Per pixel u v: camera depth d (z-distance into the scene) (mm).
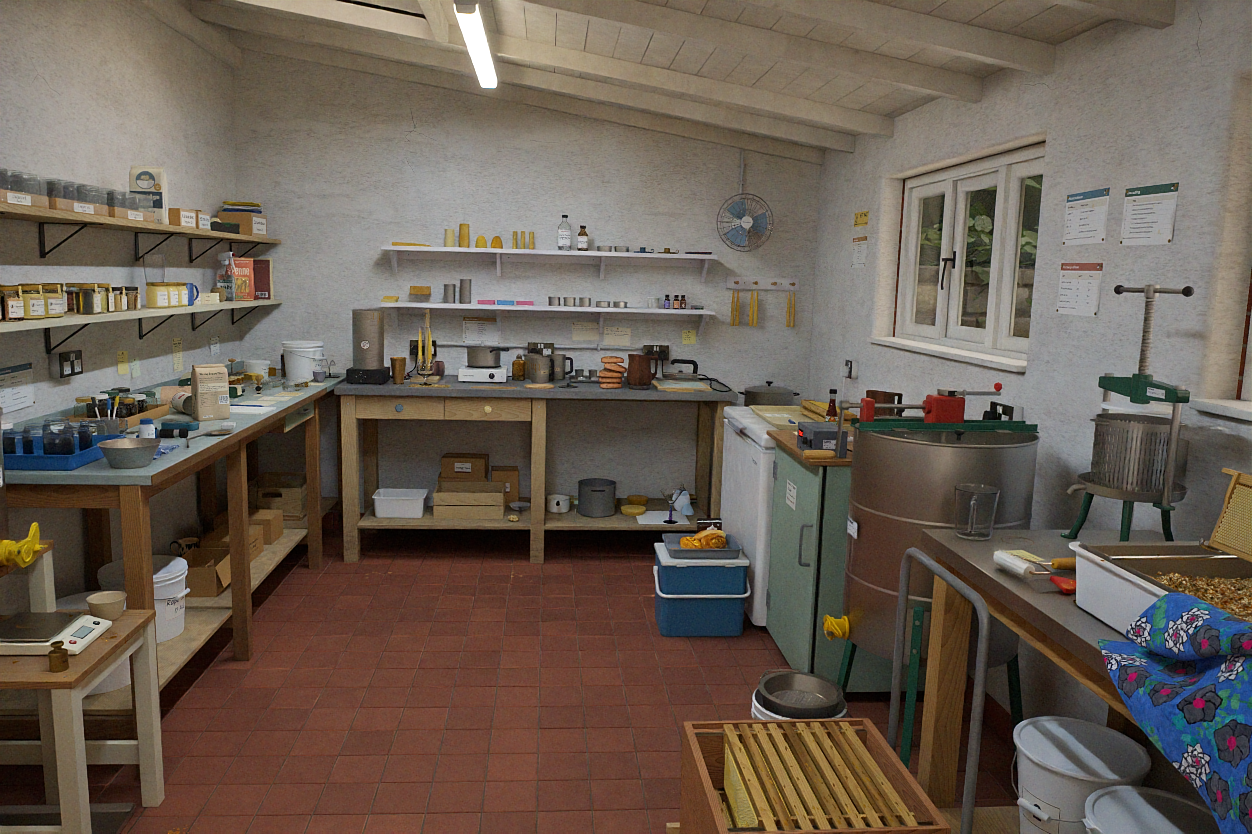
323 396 4576
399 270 5051
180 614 3155
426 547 4937
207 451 2888
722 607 3786
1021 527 2470
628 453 5306
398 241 5028
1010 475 2409
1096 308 2524
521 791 2622
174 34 4066
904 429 2559
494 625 3866
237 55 4759
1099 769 1962
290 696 3164
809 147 5077
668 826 2235
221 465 4775
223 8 4251
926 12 2690
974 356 3235
